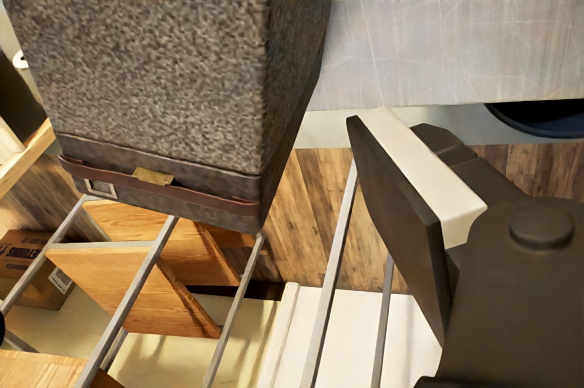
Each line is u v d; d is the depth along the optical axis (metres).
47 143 1.661
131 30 0.133
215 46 0.130
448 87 0.260
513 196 0.054
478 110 1.285
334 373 1.823
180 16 0.126
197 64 0.136
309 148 1.539
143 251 1.343
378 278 1.973
